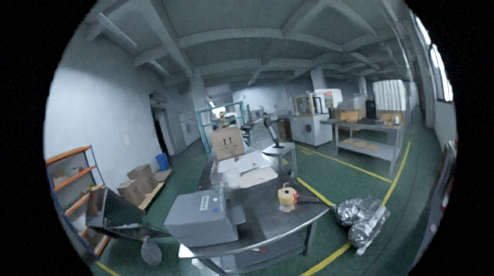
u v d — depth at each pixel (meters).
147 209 1.452
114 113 1.662
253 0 1.755
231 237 0.397
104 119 1.310
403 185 0.622
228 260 0.563
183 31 2.368
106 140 1.355
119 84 1.757
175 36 2.301
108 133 1.437
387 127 0.911
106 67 1.092
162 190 2.152
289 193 0.598
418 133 1.158
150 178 1.990
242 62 5.758
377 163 1.328
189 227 0.346
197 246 0.370
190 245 0.361
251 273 0.566
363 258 0.325
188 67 4.039
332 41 3.891
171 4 1.140
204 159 3.984
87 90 0.669
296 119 3.285
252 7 2.050
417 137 1.082
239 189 0.830
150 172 2.061
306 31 3.366
